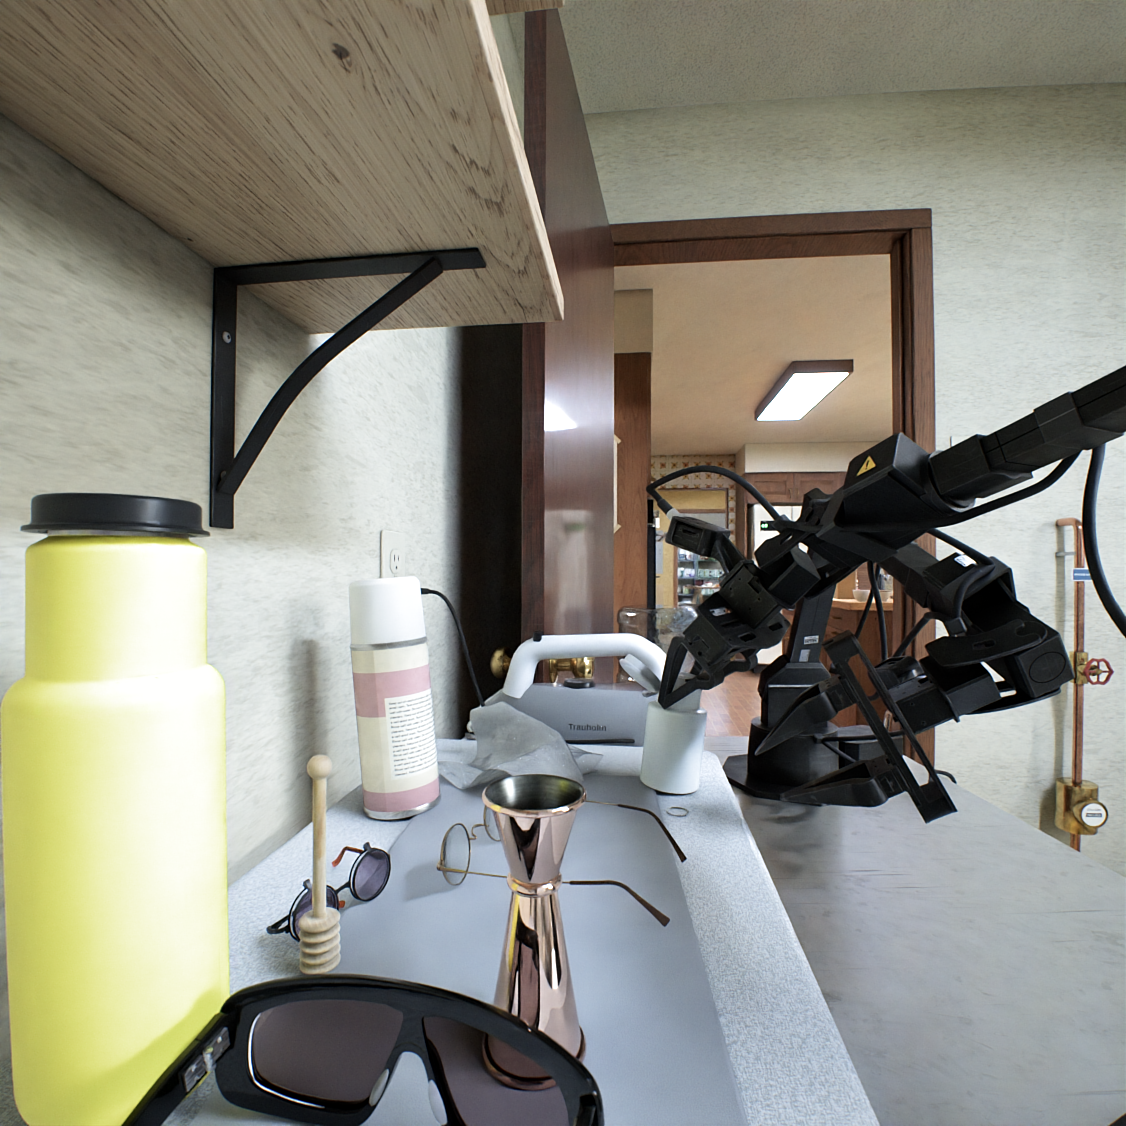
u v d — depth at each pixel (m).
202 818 0.231
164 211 0.361
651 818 0.503
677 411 5.188
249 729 0.477
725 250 1.772
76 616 0.208
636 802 0.538
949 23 1.434
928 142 1.650
